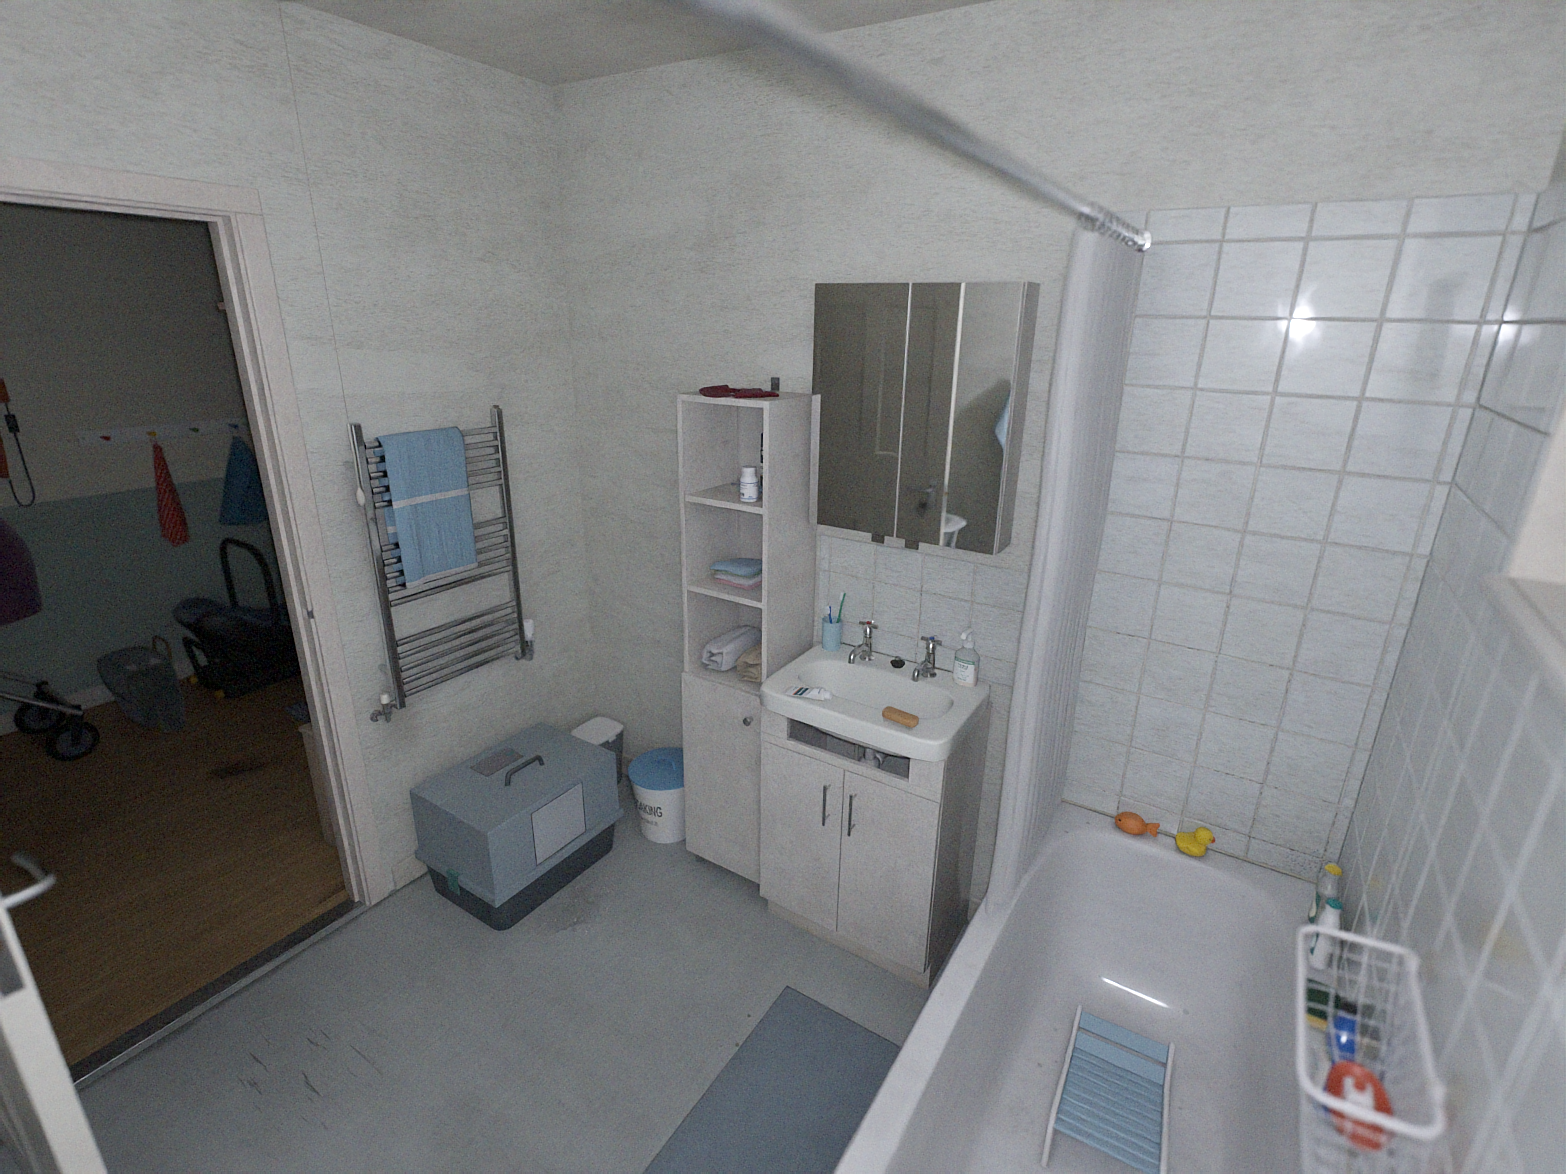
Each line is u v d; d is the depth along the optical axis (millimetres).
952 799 2001
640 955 2258
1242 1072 1711
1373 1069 1144
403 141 2082
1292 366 1594
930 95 1841
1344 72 1439
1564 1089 665
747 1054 1957
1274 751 1807
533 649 2694
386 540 2252
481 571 2554
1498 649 1057
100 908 2390
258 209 1815
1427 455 1515
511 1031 2011
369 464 2078
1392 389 1517
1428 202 1419
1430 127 1397
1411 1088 1000
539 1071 1907
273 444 1959
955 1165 1538
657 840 2733
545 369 2623
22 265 3124
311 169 1906
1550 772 823
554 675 2924
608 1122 1790
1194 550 1786
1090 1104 1644
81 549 3449
